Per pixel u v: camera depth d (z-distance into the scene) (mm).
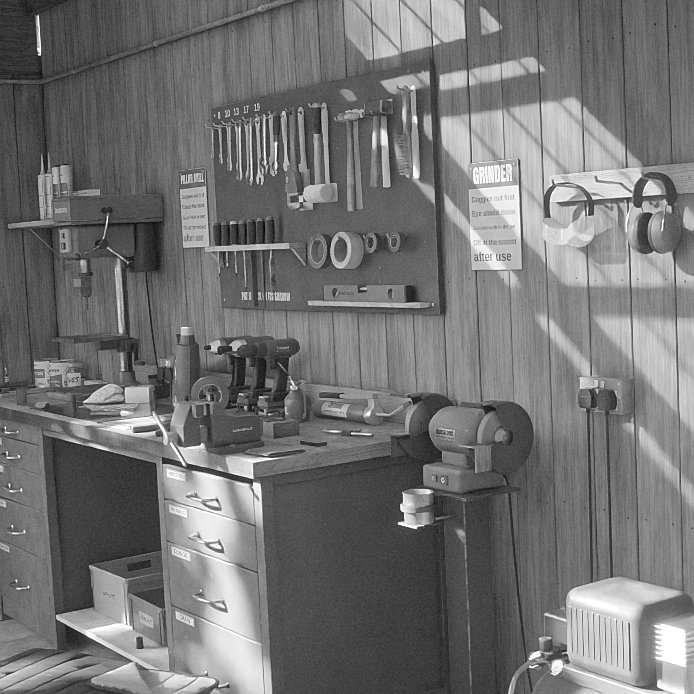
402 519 3824
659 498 3257
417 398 3642
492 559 3807
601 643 2990
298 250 4413
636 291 3260
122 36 5473
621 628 2931
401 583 3832
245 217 4737
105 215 5146
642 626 2902
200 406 3611
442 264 3876
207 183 4988
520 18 3512
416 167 3901
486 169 3669
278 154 4519
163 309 5379
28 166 6188
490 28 3615
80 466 4898
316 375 4484
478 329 3773
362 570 3750
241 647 3690
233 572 3689
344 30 4180
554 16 3407
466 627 3502
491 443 3363
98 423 4388
